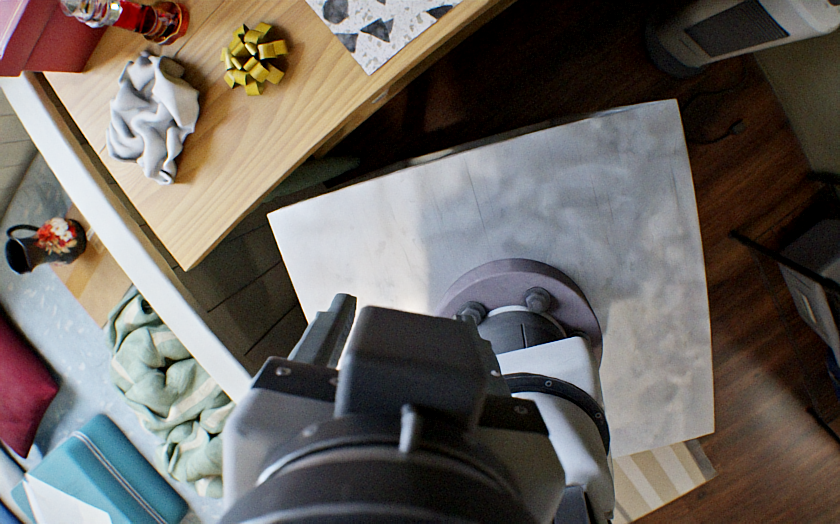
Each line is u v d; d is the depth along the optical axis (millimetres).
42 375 865
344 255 473
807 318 1020
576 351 290
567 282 418
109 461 869
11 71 354
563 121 827
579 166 417
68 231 734
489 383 164
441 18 403
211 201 488
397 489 65
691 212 415
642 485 1422
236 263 700
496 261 449
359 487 65
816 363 1117
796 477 1355
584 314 414
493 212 441
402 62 420
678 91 1050
